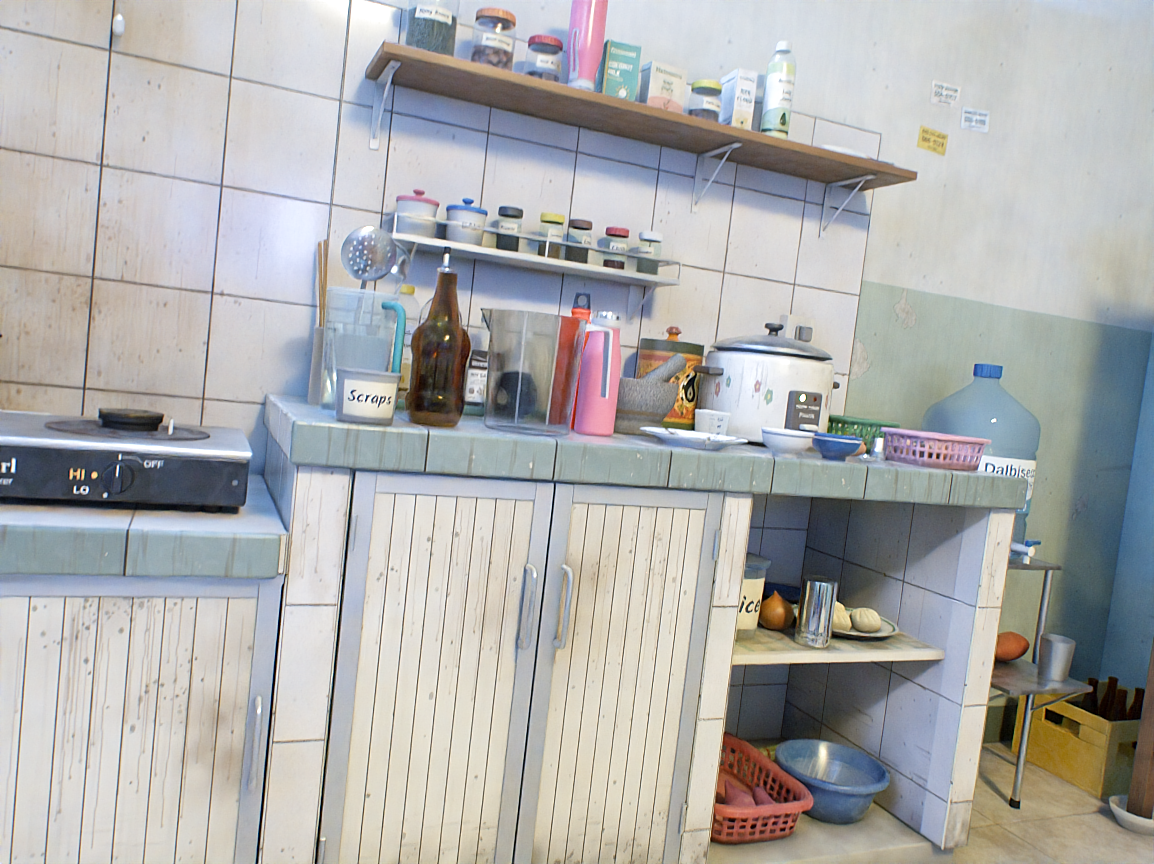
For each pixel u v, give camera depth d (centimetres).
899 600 197.1
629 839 152.9
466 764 140.2
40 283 159.4
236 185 169.8
